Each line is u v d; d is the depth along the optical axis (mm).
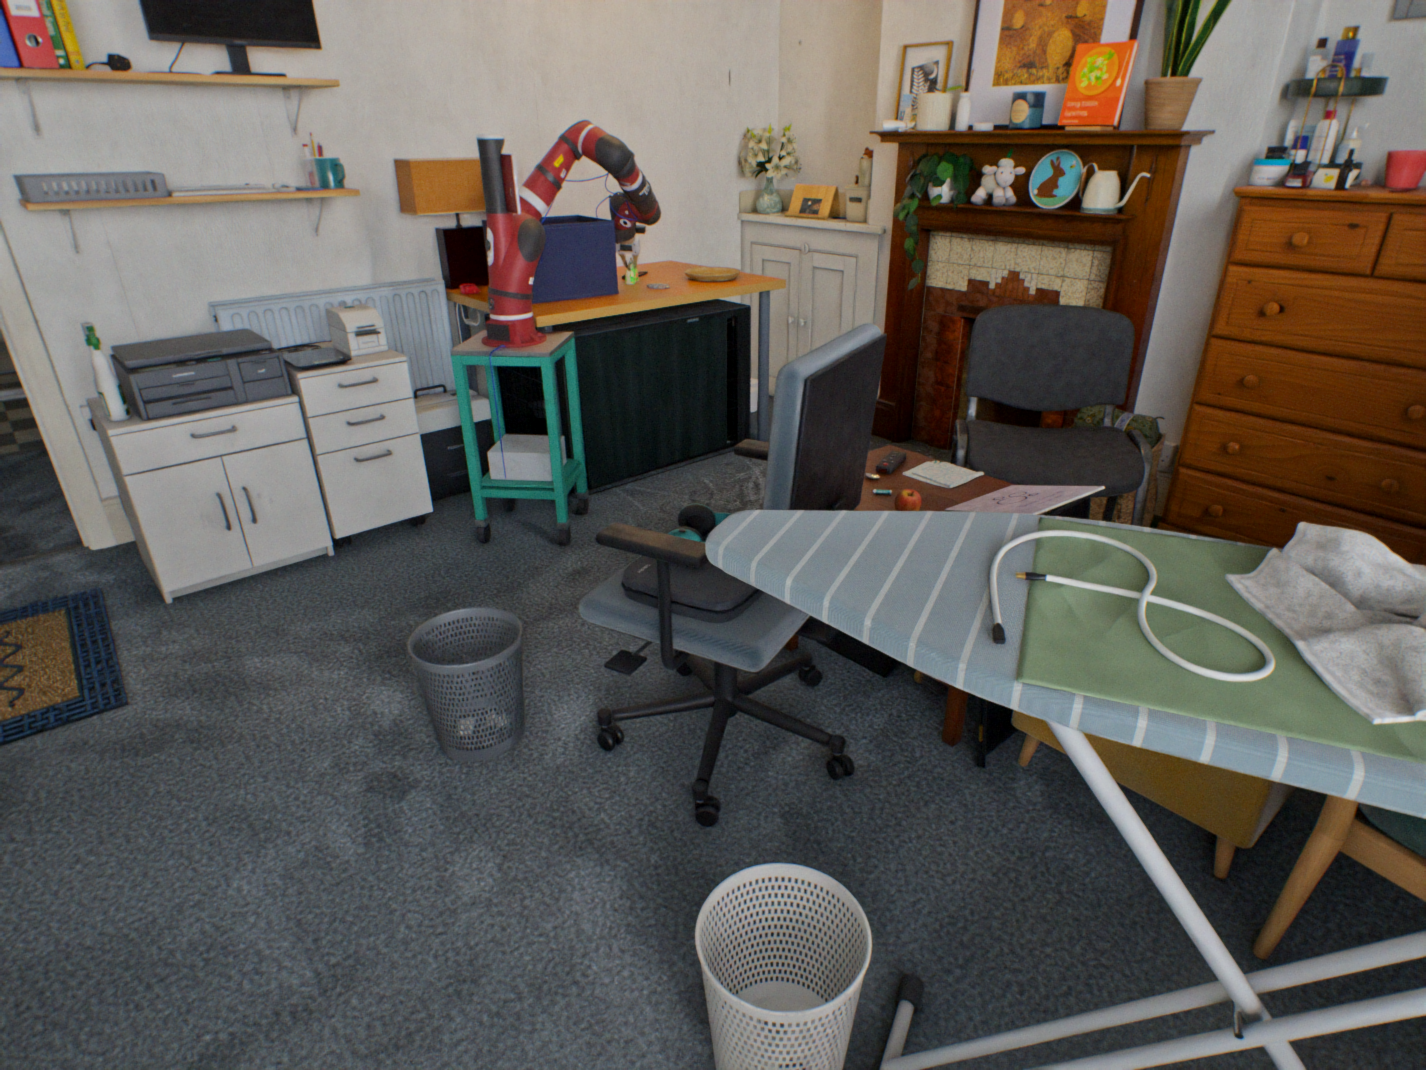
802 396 1356
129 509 2583
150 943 1496
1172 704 640
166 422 2401
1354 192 2260
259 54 2772
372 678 2220
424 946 1488
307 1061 1304
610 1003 1388
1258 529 2699
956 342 3577
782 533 918
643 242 3986
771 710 1907
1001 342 2611
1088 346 2567
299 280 3069
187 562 2559
